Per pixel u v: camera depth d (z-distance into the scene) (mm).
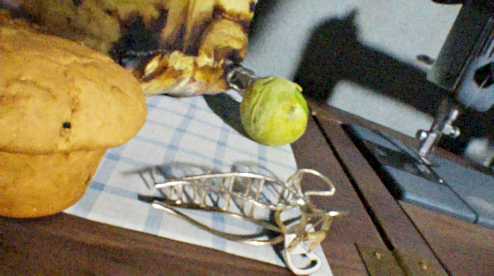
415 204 293
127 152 194
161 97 293
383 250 200
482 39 305
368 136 415
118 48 199
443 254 223
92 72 116
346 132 445
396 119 619
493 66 301
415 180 329
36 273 104
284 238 164
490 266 232
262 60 565
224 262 145
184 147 225
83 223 133
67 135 105
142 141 212
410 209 274
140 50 213
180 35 235
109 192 156
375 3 539
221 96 361
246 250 156
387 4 541
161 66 230
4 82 93
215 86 289
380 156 357
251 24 542
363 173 310
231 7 261
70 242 122
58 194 122
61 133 104
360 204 249
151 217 151
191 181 146
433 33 562
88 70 115
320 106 498
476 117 628
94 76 116
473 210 318
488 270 225
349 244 194
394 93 600
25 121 93
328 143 369
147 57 221
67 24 171
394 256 198
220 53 268
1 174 104
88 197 146
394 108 611
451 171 423
